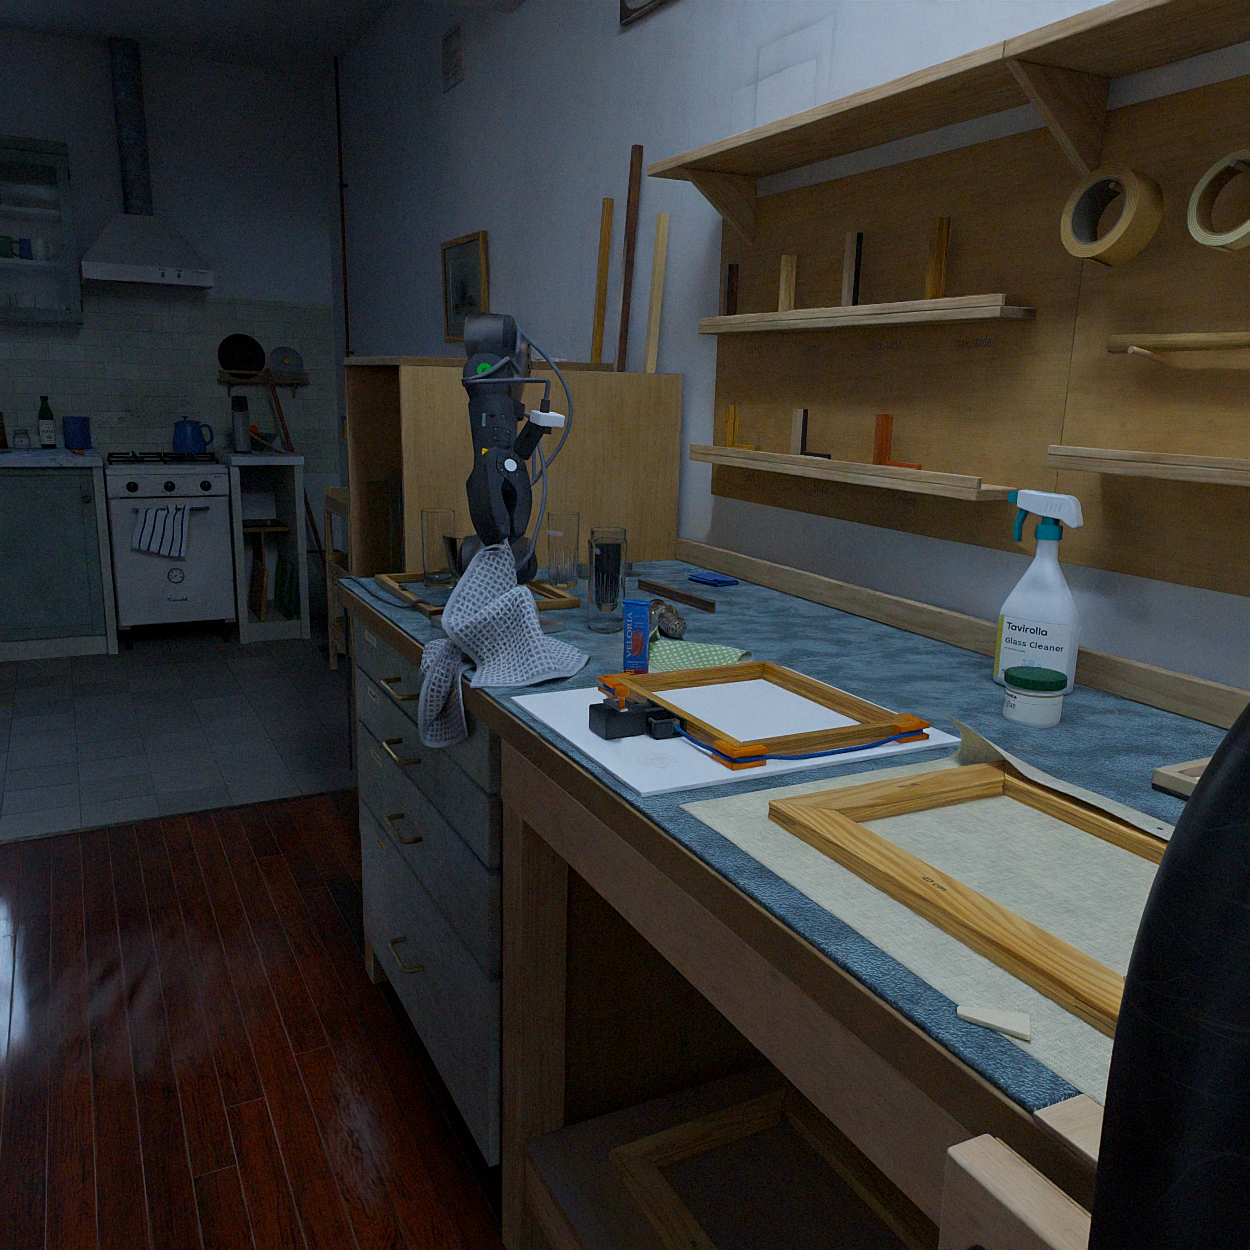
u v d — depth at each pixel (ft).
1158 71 4.640
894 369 6.112
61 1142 6.051
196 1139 6.082
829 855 3.117
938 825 3.373
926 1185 2.366
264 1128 6.174
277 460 16.542
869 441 6.347
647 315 8.717
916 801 3.468
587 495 7.988
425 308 13.869
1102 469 4.552
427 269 13.662
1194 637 4.679
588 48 9.264
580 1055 5.272
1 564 15.357
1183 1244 0.600
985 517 5.594
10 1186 5.734
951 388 5.736
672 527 8.369
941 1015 2.363
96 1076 6.604
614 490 8.079
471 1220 5.539
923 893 2.787
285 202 17.730
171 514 15.931
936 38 5.735
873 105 5.297
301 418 18.512
